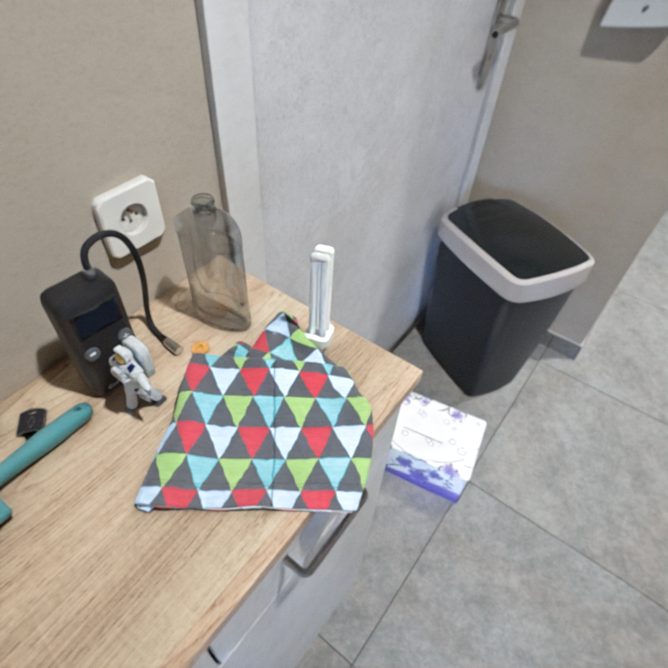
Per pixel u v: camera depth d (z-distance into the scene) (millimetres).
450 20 1005
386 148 1046
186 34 545
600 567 1300
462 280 1457
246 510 486
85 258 483
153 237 629
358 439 527
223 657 530
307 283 1047
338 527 557
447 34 1023
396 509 1406
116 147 543
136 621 418
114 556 455
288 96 724
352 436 528
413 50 945
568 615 1222
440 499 1428
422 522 1381
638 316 1962
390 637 1186
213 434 529
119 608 425
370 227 1170
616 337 1881
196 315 676
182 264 714
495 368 1550
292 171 818
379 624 1205
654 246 2288
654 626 1221
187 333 653
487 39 1198
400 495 1435
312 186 887
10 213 484
